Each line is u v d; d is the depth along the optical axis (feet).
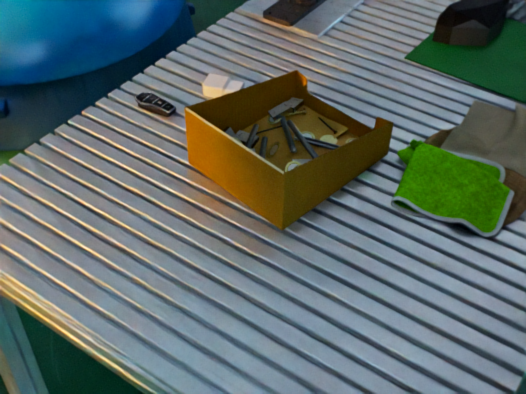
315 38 4.256
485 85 3.885
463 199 3.108
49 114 7.137
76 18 6.898
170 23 7.771
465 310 2.726
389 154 3.439
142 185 3.251
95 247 2.956
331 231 3.040
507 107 3.753
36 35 6.772
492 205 3.113
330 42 4.233
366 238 3.011
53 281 2.844
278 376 2.497
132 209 3.138
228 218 3.094
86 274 2.856
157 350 2.621
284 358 2.554
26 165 3.350
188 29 8.333
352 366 2.531
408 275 2.895
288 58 4.093
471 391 2.460
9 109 7.033
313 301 2.752
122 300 2.796
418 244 2.987
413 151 3.393
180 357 2.553
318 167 2.987
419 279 2.869
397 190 3.170
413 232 3.040
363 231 3.055
